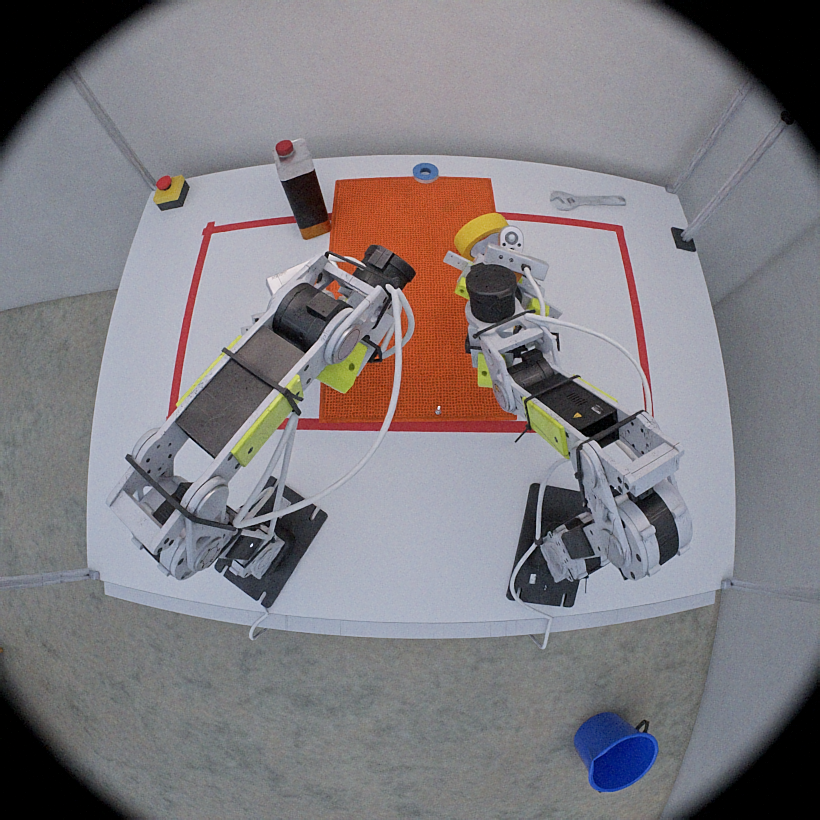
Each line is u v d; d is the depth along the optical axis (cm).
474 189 86.3
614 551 35.8
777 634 92.4
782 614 93.0
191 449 76.6
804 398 97.2
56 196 91.6
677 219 85.7
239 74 65.8
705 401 76.8
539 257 83.0
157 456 32.4
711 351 78.9
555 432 41.5
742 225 96.4
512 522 73.3
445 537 73.1
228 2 45.7
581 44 54.8
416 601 71.0
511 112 78.1
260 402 34.0
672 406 76.7
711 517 72.1
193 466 76.0
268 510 73.3
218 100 72.5
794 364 102.0
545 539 64.3
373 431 76.7
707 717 114.3
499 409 76.9
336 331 36.8
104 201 101.2
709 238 108.4
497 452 75.7
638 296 81.3
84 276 146.3
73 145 73.1
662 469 31.4
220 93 70.4
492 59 63.4
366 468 75.5
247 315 81.5
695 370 78.1
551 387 46.6
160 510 34.1
